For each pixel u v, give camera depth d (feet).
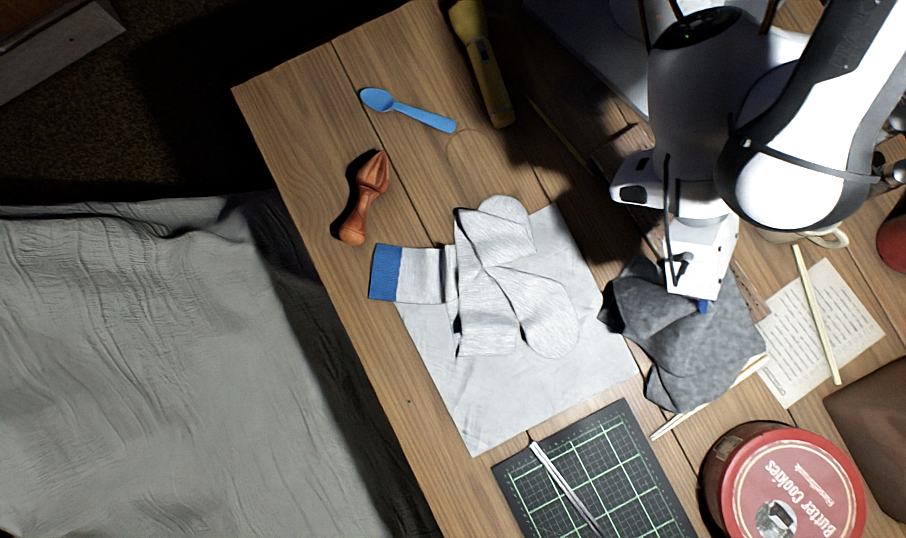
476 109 2.852
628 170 1.950
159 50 5.506
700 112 1.549
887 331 2.707
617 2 2.777
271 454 3.542
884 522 2.607
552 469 2.612
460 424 2.665
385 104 2.837
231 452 3.419
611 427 2.650
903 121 2.517
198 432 3.268
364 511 3.551
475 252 2.715
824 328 2.690
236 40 5.511
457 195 2.802
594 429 2.650
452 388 2.686
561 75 2.869
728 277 2.595
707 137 1.594
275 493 3.458
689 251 1.864
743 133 1.304
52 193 5.351
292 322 3.693
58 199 5.344
